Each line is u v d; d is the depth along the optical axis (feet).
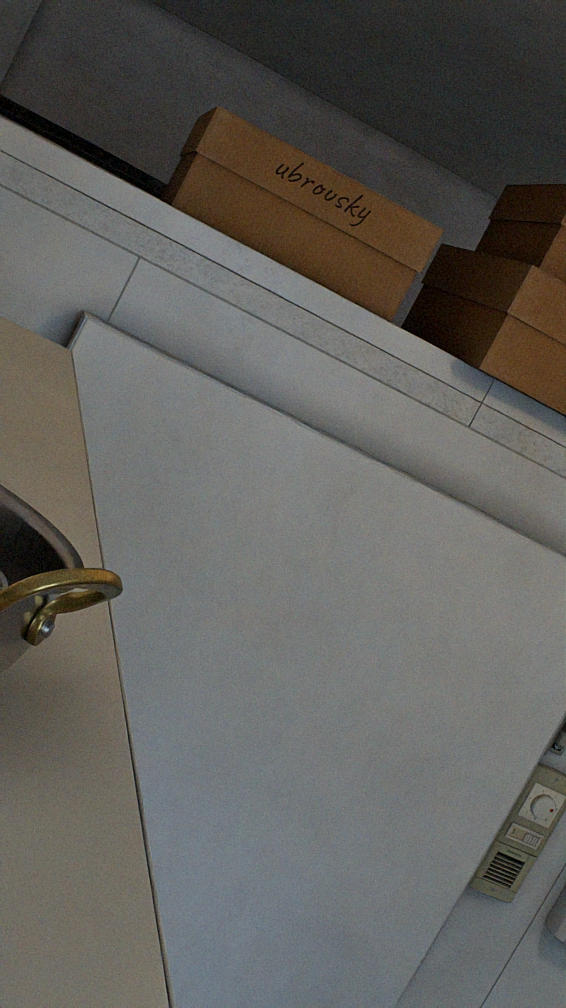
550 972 7.567
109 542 6.376
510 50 8.282
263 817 6.835
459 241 14.878
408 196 14.673
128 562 6.413
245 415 6.337
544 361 6.508
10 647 1.299
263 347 6.484
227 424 6.334
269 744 6.746
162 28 13.865
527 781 7.039
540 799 7.161
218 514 6.428
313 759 6.804
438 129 12.444
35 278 6.240
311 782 6.832
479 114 10.757
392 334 6.569
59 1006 0.931
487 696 6.876
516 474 6.838
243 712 6.684
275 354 6.501
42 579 1.184
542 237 6.782
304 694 6.713
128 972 1.018
